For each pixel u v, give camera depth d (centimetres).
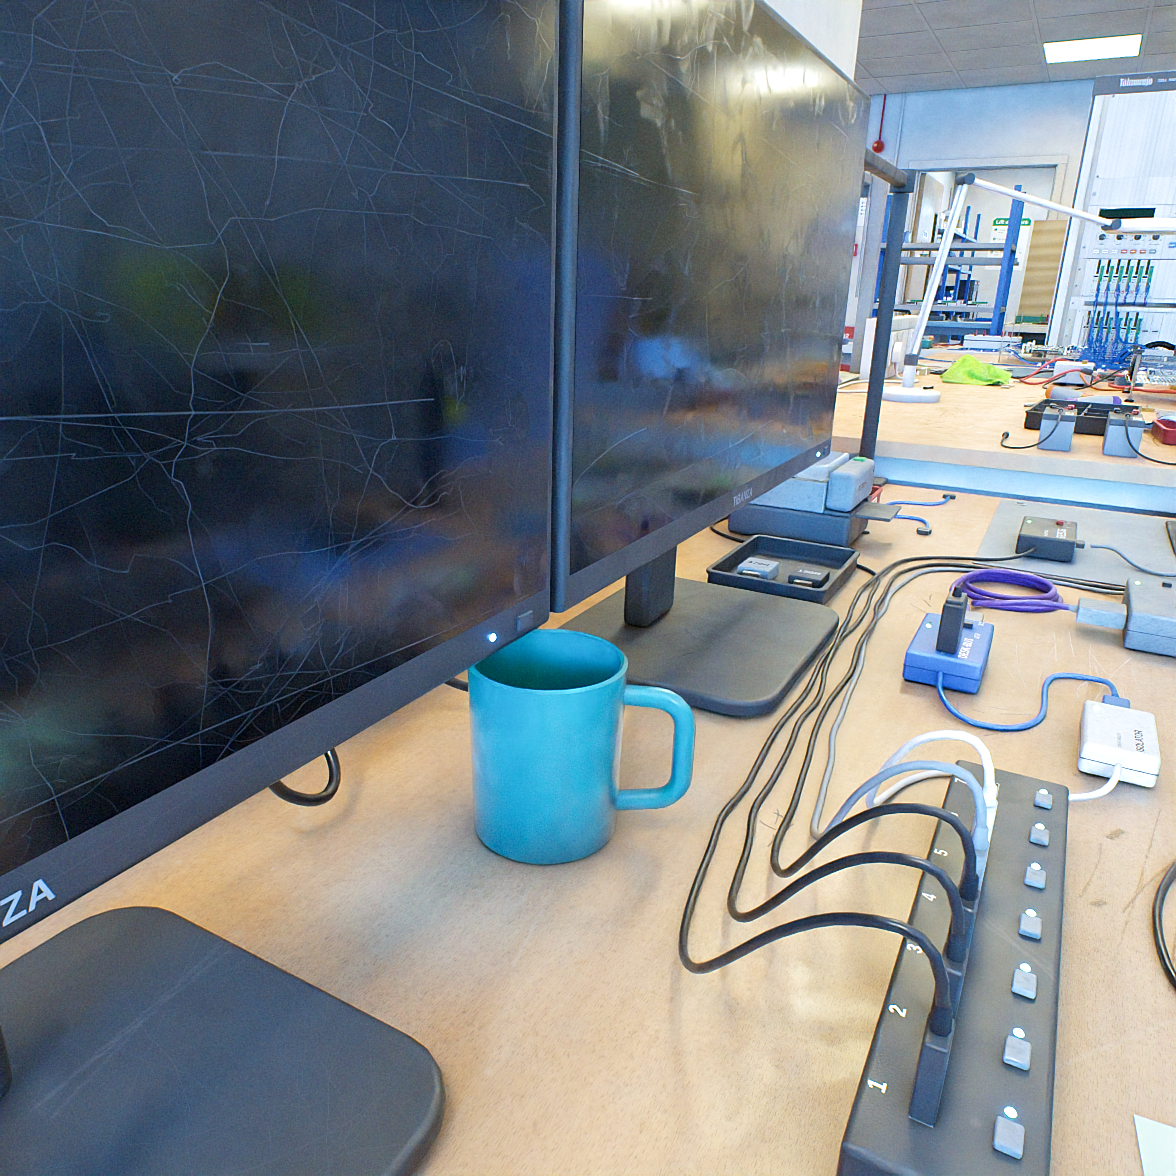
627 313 44.3
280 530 26.8
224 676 25.9
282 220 24.8
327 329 27.0
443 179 30.4
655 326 47.4
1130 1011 35.6
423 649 34.3
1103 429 143.5
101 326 20.8
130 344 21.5
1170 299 312.9
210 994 33.4
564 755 41.4
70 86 19.2
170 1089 29.5
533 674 48.0
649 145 43.2
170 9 20.9
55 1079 29.7
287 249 25.1
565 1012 34.8
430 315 31.1
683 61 44.8
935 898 37.3
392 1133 28.2
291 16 23.9
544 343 38.0
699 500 58.1
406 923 39.4
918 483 140.5
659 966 37.3
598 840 44.3
